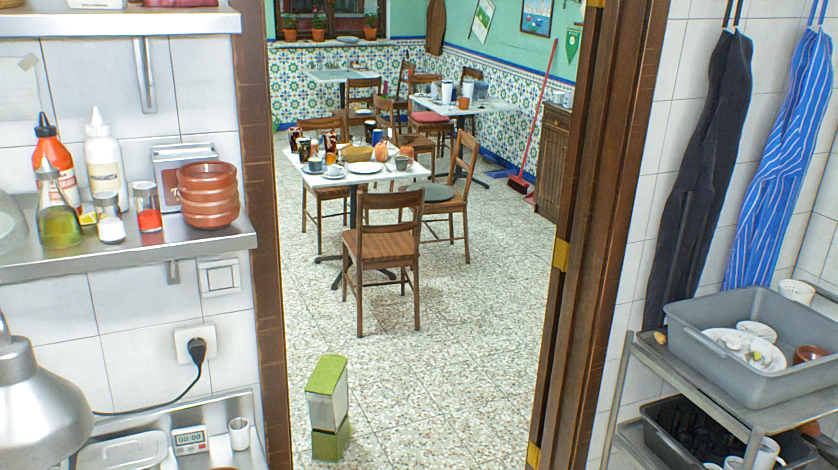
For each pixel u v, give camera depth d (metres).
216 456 1.445
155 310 1.352
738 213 1.981
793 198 1.885
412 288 3.546
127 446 1.369
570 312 1.981
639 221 1.823
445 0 6.896
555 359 2.117
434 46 7.087
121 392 1.394
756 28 1.714
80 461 1.328
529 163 5.827
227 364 1.471
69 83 1.126
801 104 1.816
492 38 6.119
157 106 1.198
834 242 2.068
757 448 1.537
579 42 4.953
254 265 1.386
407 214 5.056
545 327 2.142
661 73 1.645
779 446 1.929
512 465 2.620
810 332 1.835
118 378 1.378
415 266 3.397
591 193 1.815
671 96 1.688
